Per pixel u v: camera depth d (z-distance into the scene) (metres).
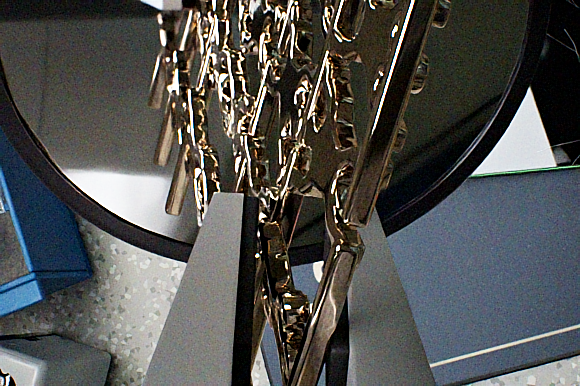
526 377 0.575
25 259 0.595
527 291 0.573
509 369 0.574
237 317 0.168
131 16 0.236
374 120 0.155
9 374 0.584
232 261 0.176
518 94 0.250
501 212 0.578
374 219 0.187
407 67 0.152
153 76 0.241
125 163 0.246
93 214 0.249
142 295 0.632
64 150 0.244
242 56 0.240
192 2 0.237
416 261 0.588
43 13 0.234
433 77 0.247
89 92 0.241
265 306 0.192
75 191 0.247
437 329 0.584
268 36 0.223
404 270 0.590
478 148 0.253
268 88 0.211
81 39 0.237
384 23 0.163
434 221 0.587
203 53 0.240
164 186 0.249
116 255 0.637
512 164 0.568
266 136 0.217
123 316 0.635
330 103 0.176
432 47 0.245
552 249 0.570
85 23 0.236
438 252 0.586
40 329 0.648
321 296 0.162
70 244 0.630
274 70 0.210
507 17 0.245
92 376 0.620
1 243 0.649
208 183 0.241
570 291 0.567
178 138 0.246
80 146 0.244
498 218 0.578
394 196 0.255
